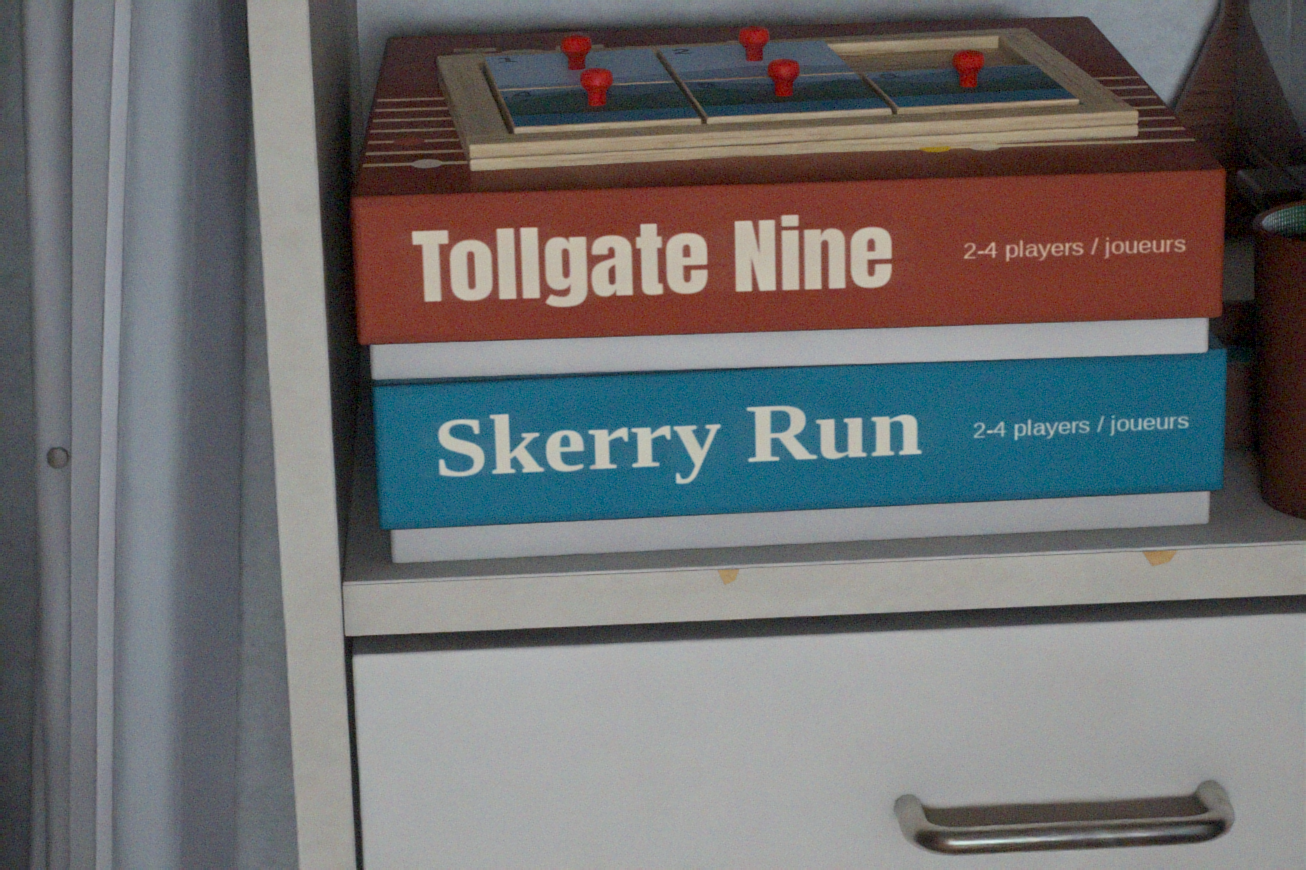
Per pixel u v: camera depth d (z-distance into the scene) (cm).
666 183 101.1
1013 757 105.2
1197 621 104.2
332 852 104.6
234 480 134.2
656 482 103.4
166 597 105.4
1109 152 103.7
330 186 106.4
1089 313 102.3
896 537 105.0
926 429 103.6
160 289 103.9
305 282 99.1
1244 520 106.0
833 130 104.5
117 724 106.8
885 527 104.9
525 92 109.9
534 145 103.4
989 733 104.9
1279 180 130.8
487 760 104.2
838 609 103.6
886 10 140.4
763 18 140.2
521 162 103.5
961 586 103.6
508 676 103.4
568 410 102.5
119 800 107.3
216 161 114.7
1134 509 105.3
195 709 113.7
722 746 104.5
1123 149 104.0
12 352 142.5
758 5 140.0
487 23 139.6
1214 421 104.3
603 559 103.9
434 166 104.1
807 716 104.4
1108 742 105.3
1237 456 112.3
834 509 104.5
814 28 125.1
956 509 104.9
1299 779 106.0
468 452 102.7
